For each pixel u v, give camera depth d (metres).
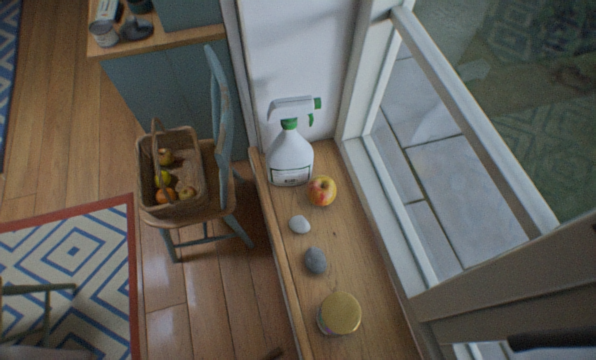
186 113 1.469
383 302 0.659
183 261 1.635
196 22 1.139
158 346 1.450
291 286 0.672
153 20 1.176
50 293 1.544
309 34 0.552
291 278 0.681
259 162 0.813
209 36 1.146
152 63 1.197
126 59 1.152
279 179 0.745
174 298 1.549
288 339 1.473
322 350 0.616
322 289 0.670
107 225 1.712
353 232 0.729
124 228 1.705
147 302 1.538
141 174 1.232
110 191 1.813
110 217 1.733
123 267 1.608
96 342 1.448
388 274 0.686
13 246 1.649
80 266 1.608
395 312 0.650
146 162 1.346
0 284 1.144
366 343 0.622
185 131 1.331
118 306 1.522
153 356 1.430
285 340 1.471
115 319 1.495
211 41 1.188
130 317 1.500
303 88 0.664
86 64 2.285
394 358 0.611
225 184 1.071
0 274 1.581
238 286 1.581
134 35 1.130
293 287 0.672
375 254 0.706
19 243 1.657
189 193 1.239
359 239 0.722
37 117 2.055
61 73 2.241
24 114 2.065
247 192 1.824
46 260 1.618
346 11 0.532
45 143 1.961
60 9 2.578
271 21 0.510
